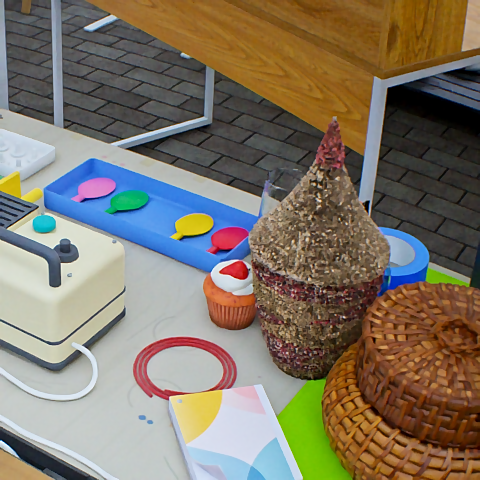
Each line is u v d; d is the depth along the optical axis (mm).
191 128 3203
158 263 1355
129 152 1603
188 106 3369
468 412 905
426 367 946
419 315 1010
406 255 1325
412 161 3072
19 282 1139
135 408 1132
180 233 1386
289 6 1912
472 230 2753
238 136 3193
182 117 3302
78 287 1141
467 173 3018
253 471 1022
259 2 1985
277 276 1071
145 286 1314
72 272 1144
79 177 1517
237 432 1069
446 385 926
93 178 1532
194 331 1239
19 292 1140
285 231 1070
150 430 1104
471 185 2958
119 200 1462
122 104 3384
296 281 1057
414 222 2784
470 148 3154
